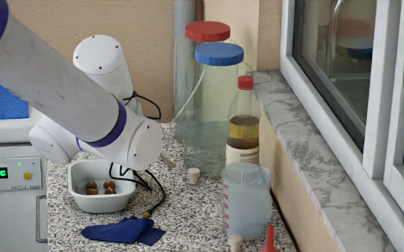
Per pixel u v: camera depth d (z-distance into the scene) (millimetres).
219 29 2342
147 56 3230
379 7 1575
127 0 3138
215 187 2206
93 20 3148
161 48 3226
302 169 1826
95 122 1606
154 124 1729
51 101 1512
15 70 1420
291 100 2157
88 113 1581
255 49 2335
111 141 1665
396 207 1569
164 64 3251
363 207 1685
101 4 3130
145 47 3216
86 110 1574
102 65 1802
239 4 2513
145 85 3272
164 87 3286
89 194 2122
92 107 1582
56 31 3142
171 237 1987
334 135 1881
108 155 1713
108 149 1685
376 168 1657
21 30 1413
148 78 3263
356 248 1551
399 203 1562
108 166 2205
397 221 1532
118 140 1673
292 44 2263
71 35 3156
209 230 2018
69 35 3155
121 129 1664
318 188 1752
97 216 2063
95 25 3156
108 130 1639
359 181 1730
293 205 2012
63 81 1506
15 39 1394
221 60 2148
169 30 3205
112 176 2122
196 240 1978
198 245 1959
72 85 1527
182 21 3099
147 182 2221
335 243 1600
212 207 2115
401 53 1524
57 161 1818
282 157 2097
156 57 3236
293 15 2234
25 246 2708
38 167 2607
